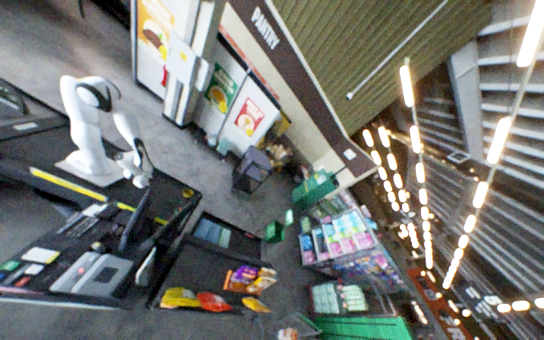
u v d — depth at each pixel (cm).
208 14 166.8
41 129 79.4
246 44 370.5
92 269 58.1
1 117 69.3
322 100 468.9
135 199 101.1
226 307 57.2
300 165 674.7
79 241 64.5
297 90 450.3
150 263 54.9
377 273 449.1
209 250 79.1
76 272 55.5
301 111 502.7
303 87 442.8
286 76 422.3
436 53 362.1
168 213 114.5
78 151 88.4
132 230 63.6
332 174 467.9
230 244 95.8
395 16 318.8
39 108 83.0
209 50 210.6
